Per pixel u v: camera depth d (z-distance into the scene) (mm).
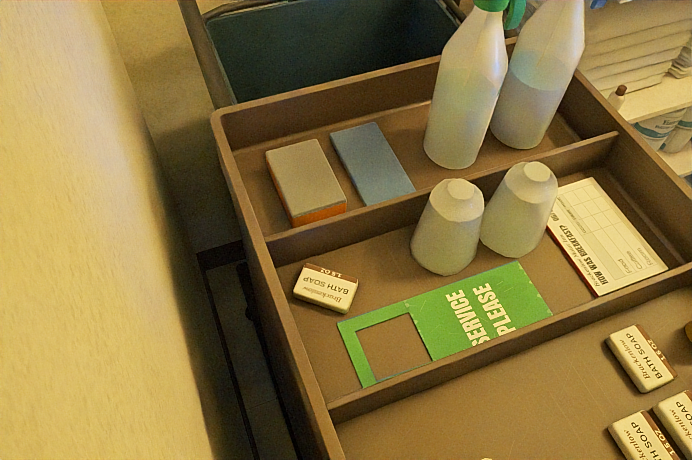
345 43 1034
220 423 756
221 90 711
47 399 178
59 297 223
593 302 550
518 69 663
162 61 1118
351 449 522
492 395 555
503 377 566
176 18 1055
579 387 562
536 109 685
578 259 643
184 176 1405
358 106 752
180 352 560
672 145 1609
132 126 830
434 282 627
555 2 599
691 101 1258
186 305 799
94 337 257
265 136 731
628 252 650
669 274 571
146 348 379
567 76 647
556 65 628
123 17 1015
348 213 605
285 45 986
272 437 1483
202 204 1518
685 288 631
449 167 720
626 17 1069
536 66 639
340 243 640
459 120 650
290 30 965
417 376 504
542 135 735
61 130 325
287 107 704
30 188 230
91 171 380
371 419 538
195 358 692
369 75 720
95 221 341
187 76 1169
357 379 560
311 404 476
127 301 364
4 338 160
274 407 1529
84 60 522
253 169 715
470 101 623
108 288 319
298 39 987
